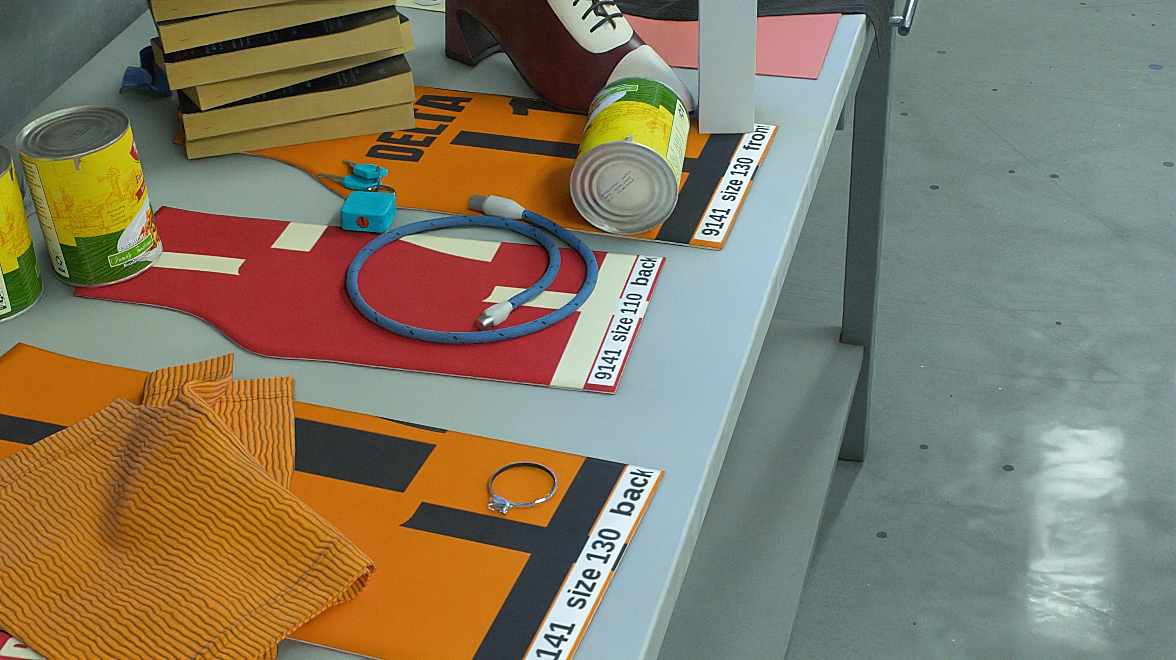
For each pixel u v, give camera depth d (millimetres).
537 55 1411
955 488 2337
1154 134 3129
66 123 1205
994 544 2242
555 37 1398
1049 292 2719
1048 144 3111
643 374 1113
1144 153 3073
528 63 1422
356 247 1249
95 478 1035
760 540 1976
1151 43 3436
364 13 1353
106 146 1168
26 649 924
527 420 1077
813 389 2210
